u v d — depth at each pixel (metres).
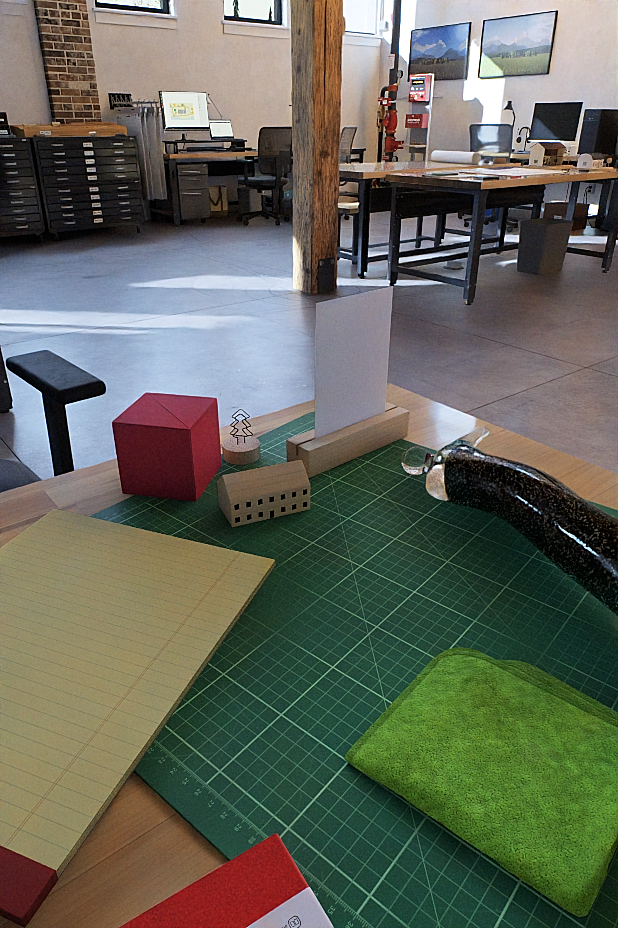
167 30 7.343
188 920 0.272
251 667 0.422
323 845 0.318
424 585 0.497
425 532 0.561
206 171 7.446
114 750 0.358
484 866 0.309
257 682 0.411
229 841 0.320
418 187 4.290
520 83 7.689
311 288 4.534
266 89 8.329
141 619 0.453
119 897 0.300
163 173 7.228
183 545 0.531
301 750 0.366
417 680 0.406
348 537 0.554
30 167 6.162
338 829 0.326
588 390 2.924
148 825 0.330
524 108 7.739
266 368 3.183
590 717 0.375
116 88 7.239
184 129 7.417
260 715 0.388
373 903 0.295
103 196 6.645
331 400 0.655
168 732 0.377
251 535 0.557
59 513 0.574
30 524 0.577
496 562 0.523
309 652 0.434
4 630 0.443
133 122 6.983
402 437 0.727
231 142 7.982
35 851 0.309
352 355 0.652
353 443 0.673
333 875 0.306
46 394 1.066
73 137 6.273
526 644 0.441
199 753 0.365
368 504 0.602
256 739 0.373
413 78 8.220
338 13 3.879
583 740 0.361
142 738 0.365
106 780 0.342
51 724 0.374
